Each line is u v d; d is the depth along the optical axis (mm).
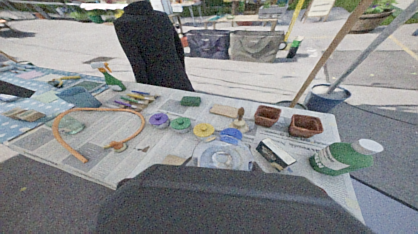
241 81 2096
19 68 1238
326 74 2073
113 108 784
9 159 1362
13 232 970
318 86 1489
